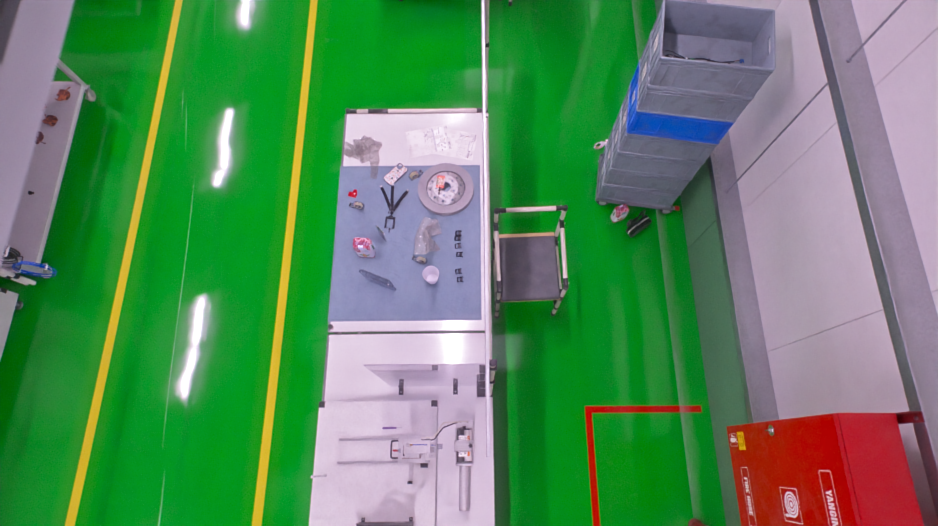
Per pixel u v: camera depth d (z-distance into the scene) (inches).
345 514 116.64
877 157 96.55
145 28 207.76
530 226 181.68
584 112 195.41
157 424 162.41
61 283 176.29
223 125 194.44
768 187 137.68
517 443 160.08
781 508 100.62
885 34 98.57
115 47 205.06
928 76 89.34
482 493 120.70
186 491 156.58
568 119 194.54
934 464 81.07
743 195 150.62
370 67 201.94
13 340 170.59
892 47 96.93
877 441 84.34
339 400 127.16
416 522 116.06
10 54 14.55
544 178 187.25
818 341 118.08
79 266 178.07
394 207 141.31
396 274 136.74
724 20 123.22
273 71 201.55
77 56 203.82
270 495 156.07
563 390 164.79
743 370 138.27
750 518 112.21
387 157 147.22
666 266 177.01
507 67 201.64
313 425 162.00
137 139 192.77
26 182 178.82
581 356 167.98
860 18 104.89
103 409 163.87
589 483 156.58
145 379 166.56
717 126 134.66
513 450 159.48
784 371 131.28
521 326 171.03
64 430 162.08
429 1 211.35
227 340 170.16
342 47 204.79
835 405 112.80
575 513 154.14
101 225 182.55
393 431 121.88
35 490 157.02
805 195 122.25
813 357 119.90
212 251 179.47
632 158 153.39
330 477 118.96
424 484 118.40
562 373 166.38
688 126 136.30
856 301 106.20
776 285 134.34
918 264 90.32
